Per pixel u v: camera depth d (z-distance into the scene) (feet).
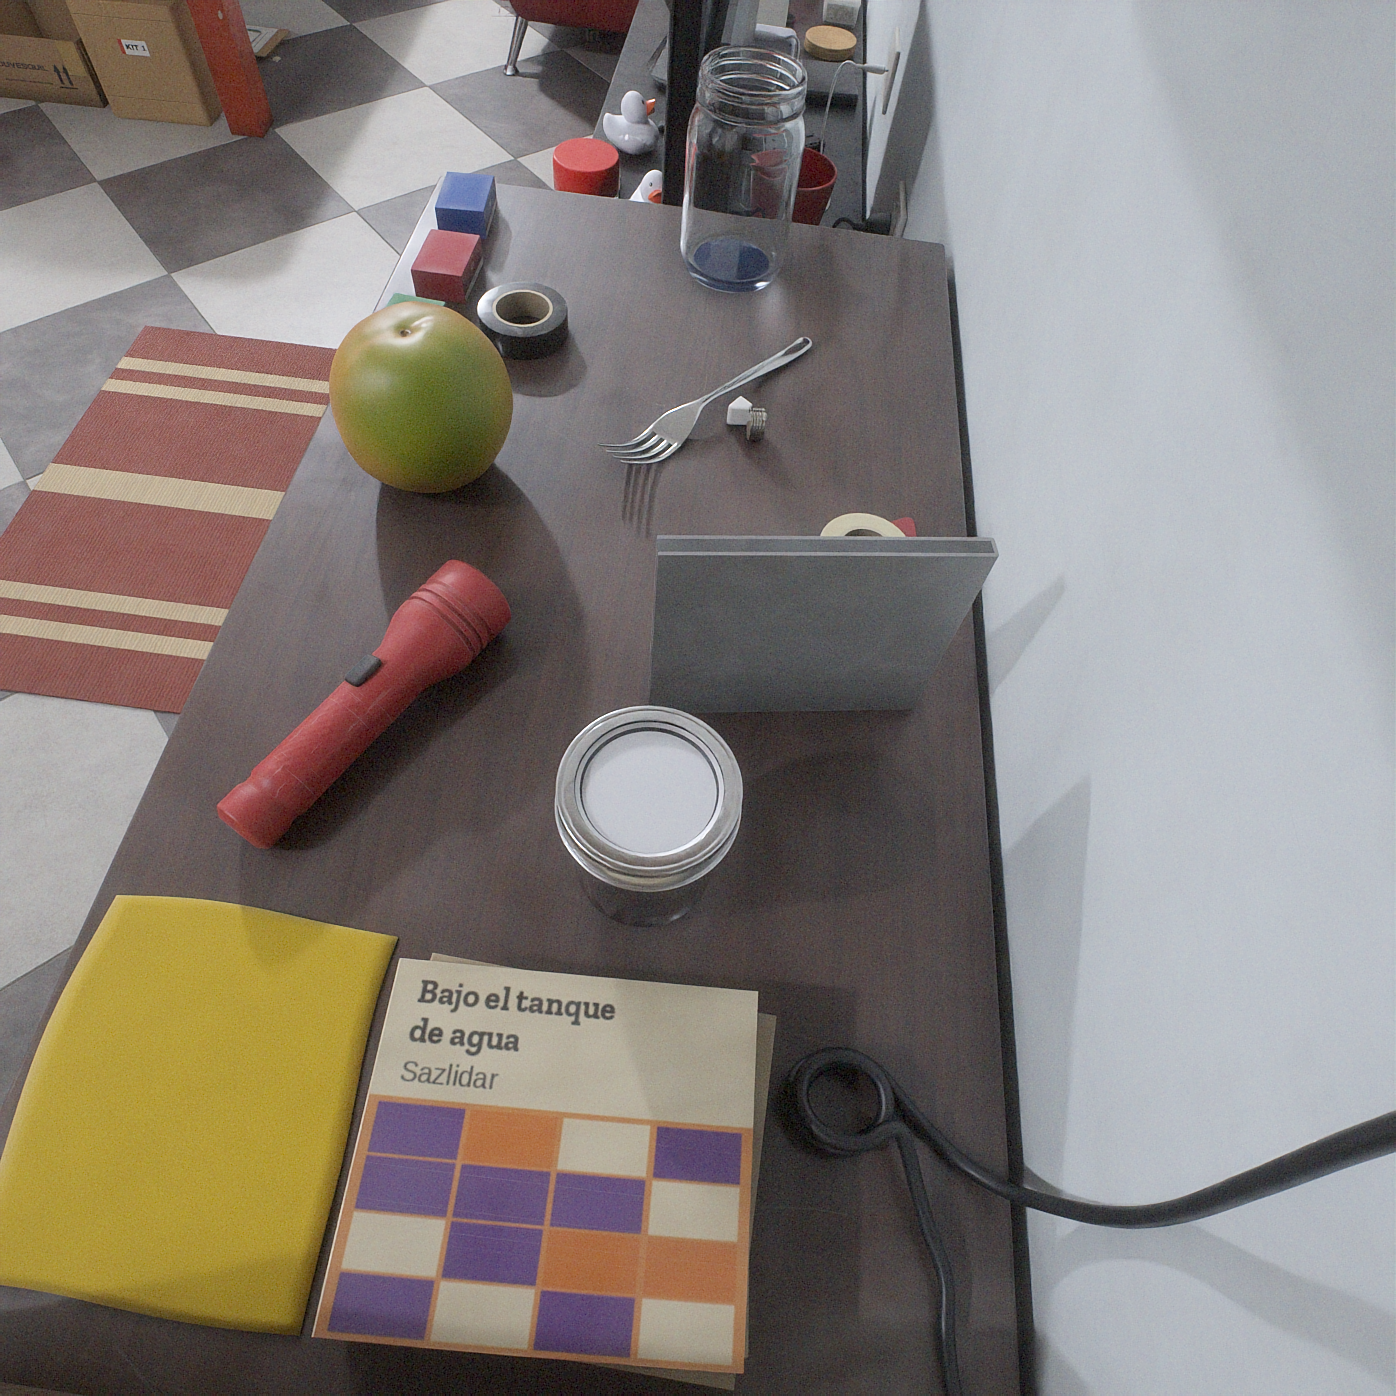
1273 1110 0.751
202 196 6.540
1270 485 0.871
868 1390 1.049
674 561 1.169
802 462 1.847
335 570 1.610
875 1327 1.083
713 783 1.143
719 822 1.101
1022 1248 1.186
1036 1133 1.195
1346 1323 0.639
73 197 6.426
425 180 6.854
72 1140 1.110
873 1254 1.124
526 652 1.552
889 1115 1.154
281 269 6.157
